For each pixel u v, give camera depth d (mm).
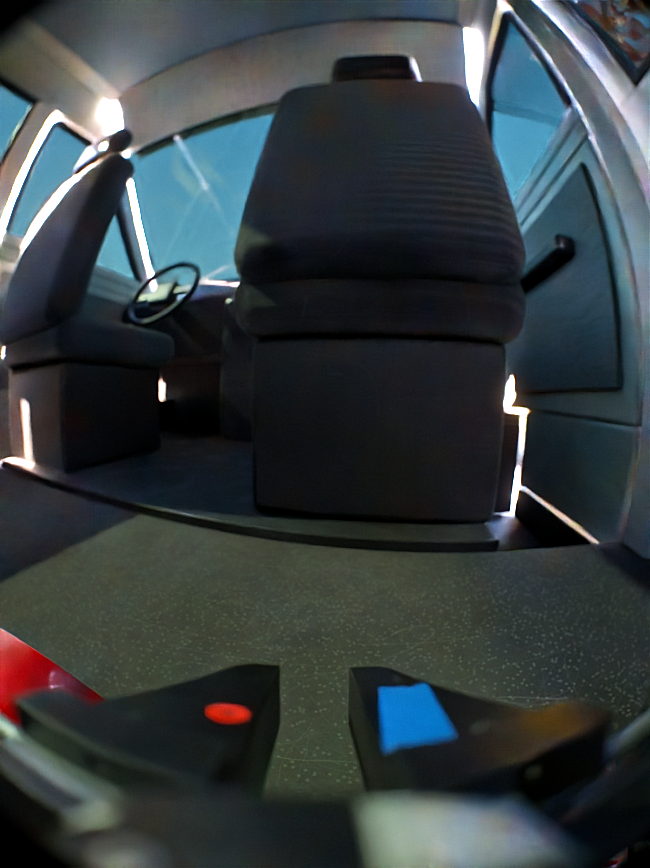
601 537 433
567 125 355
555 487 646
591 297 462
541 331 710
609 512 422
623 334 390
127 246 1354
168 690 52
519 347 870
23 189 571
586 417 533
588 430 520
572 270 515
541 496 716
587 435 523
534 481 769
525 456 845
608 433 449
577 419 570
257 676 76
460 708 50
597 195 364
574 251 491
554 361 650
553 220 546
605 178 323
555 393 669
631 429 382
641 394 360
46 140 544
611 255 380
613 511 411
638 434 367
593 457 496
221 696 56
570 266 520
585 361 512
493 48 464
